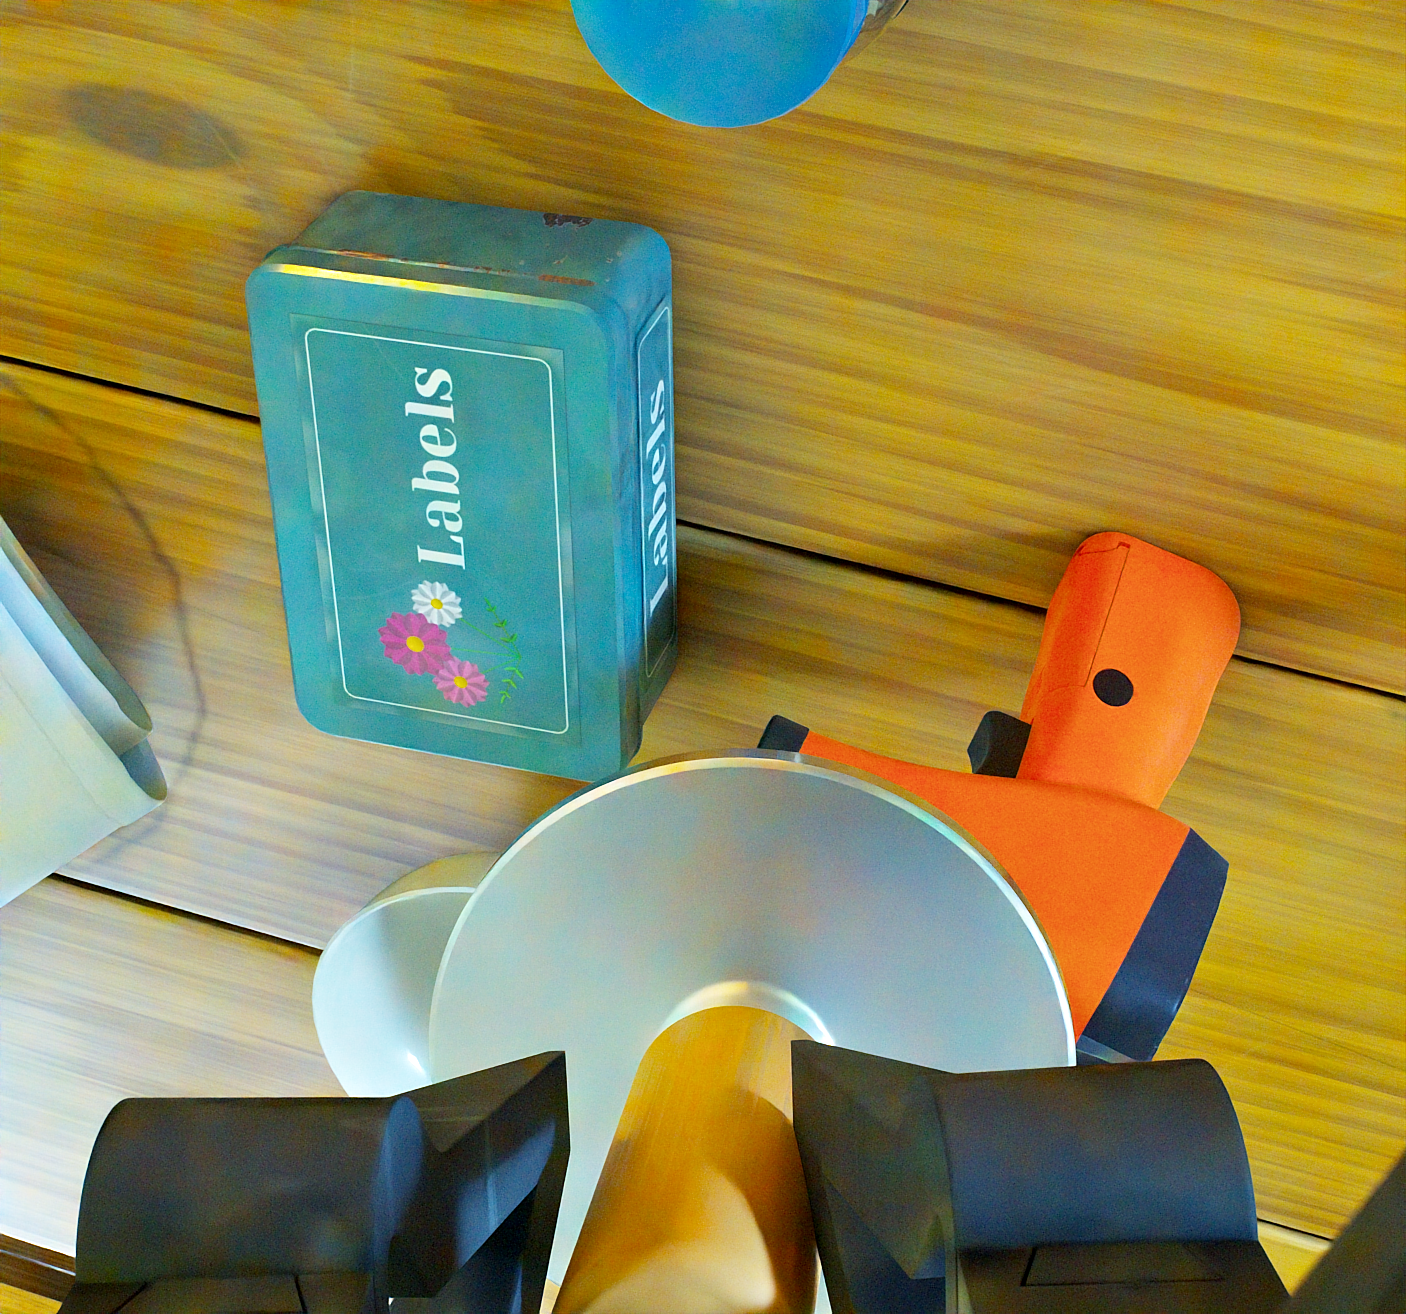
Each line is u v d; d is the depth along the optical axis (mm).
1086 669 542
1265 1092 672
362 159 596
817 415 597
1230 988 656
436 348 558
